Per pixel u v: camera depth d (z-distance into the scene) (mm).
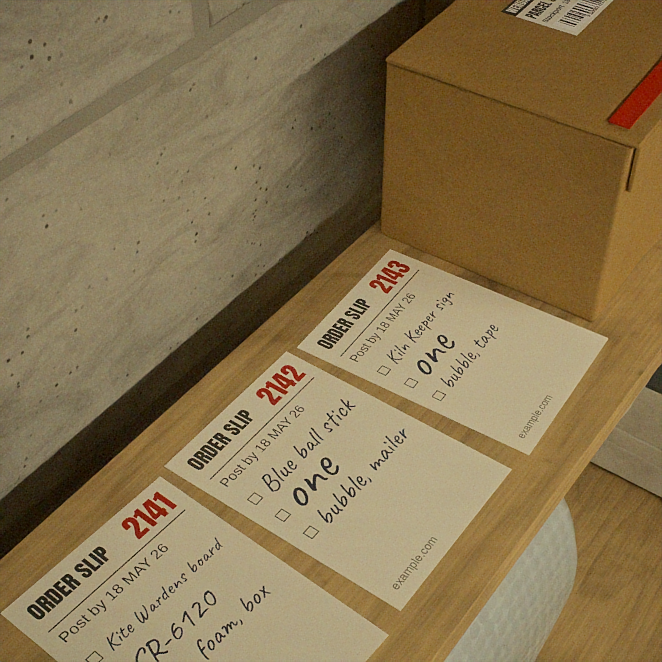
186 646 534
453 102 654
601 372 662
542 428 630
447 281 717
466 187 685
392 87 673
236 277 749
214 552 572
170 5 588
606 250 653
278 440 624
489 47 671
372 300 705
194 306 721
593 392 650
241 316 774
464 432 629
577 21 692
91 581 560
